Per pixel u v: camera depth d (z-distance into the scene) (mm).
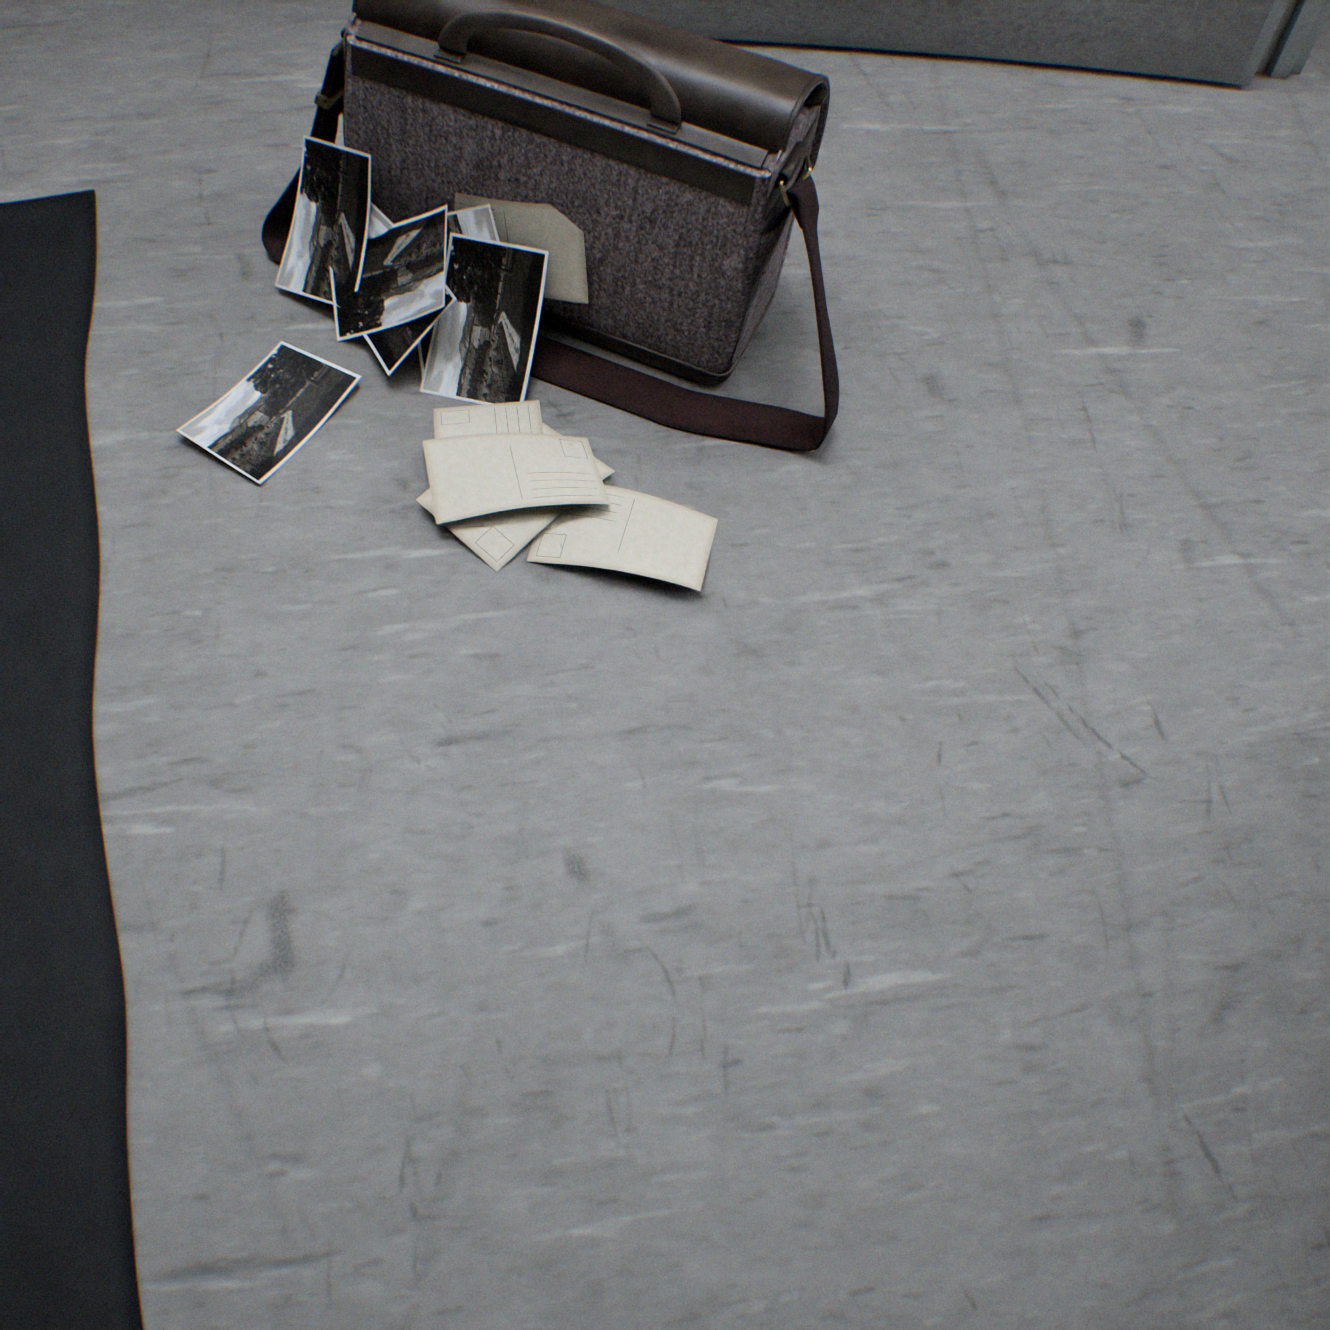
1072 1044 1009
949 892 1065
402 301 1253
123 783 1031
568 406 1284
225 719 1071
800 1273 900
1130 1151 969
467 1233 889
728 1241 906
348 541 1175
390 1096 932
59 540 1128
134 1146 890
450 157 1211
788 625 1182
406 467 1224
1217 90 1731
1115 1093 992
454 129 1188
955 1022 1009
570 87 1141
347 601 1142
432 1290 867
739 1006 998
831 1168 941
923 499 1275
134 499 1172
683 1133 943
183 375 1253
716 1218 914
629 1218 907
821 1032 994
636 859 1050
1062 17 1632
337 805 1044
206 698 1079
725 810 1081
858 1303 893
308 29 1563
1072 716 1166
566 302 1295
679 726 1117
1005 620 1212
